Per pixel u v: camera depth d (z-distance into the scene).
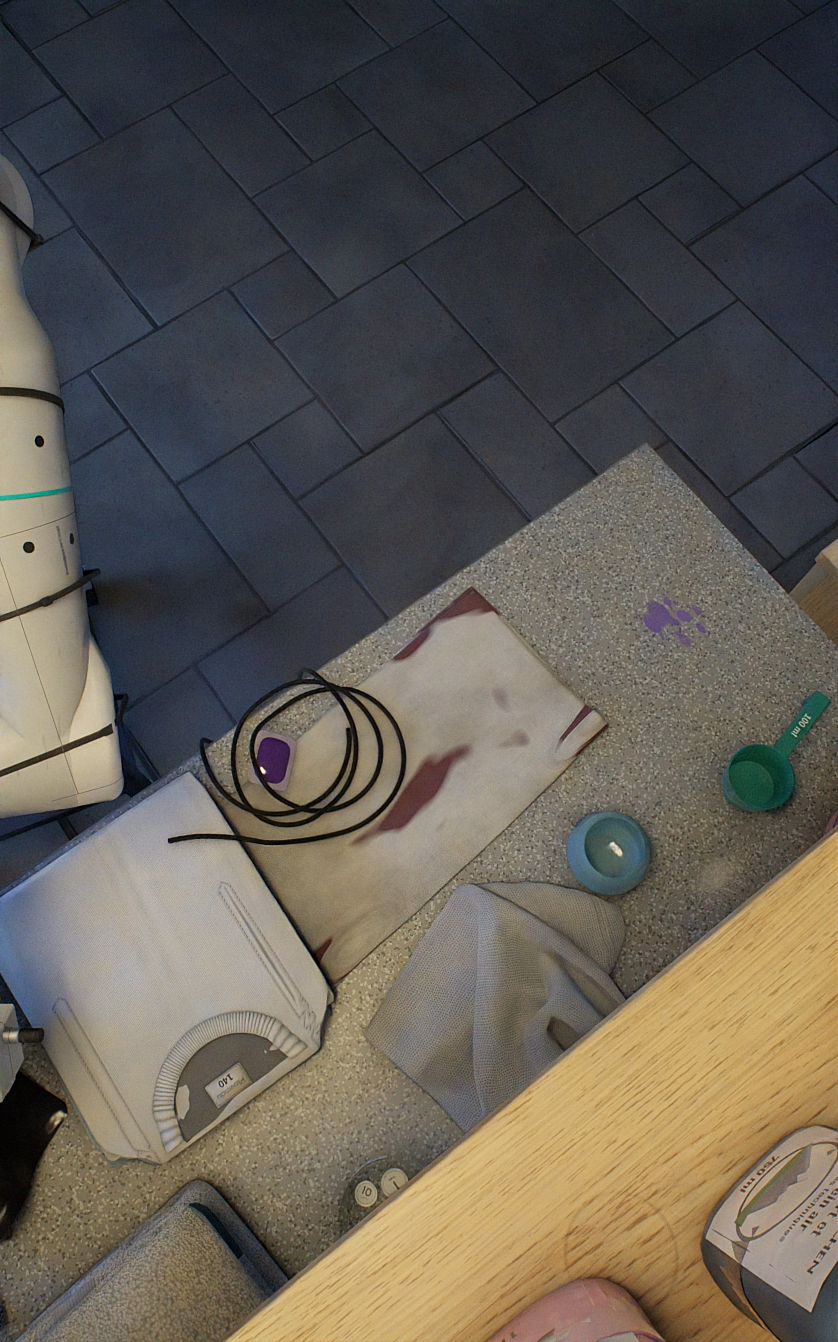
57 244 2.344
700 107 2.482
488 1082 0.902
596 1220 0.523
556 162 2.426
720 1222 0.498
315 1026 0.915
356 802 1.014
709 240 2.352
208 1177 0.907
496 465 2.159
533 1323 0.477
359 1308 0.510
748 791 1.018
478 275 2.319
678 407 2.206
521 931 0.940
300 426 2.189
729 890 0.989
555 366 2.239
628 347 2.256
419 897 0.985
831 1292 0.369
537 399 2.212
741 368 2.239
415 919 0.979
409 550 2.094
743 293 2.304
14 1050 0.764
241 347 2.254
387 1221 0.522
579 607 1.085
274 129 2.457
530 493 2.137
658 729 1.041
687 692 1.054
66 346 2.254
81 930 0.938
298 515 2.120
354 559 2.087
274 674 2.006
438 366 2.239
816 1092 0.543
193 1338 0.736
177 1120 0.888
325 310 2.287
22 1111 0.911
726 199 2.390
